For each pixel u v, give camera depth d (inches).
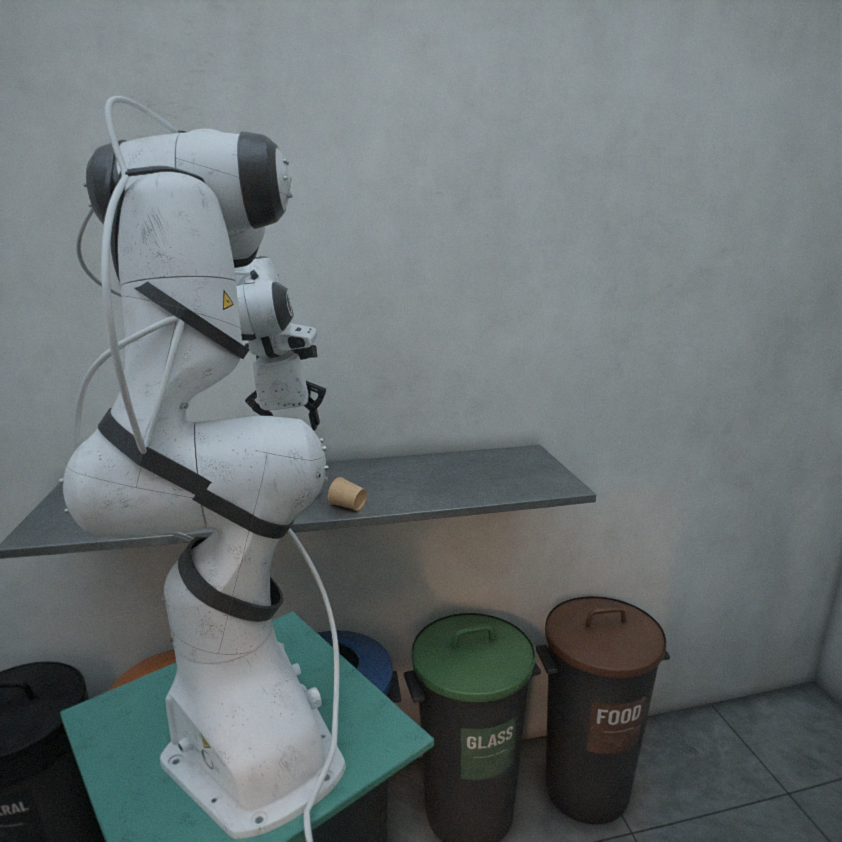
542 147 53.69
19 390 51.03
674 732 74.47
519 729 57.21
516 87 51.74
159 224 20.90
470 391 59.21
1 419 51.42
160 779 24.88
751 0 53.27
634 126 54.70
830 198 60.73
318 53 48.03
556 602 68.81
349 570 62.39
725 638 75.98
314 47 47.84
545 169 54.32
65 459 53.51
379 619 64.85
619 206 56.66
